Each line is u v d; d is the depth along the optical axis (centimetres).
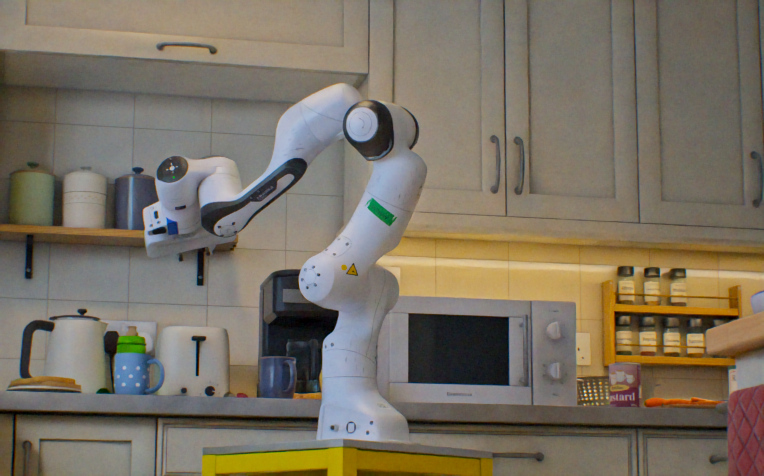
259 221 434.6
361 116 334.2
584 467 382.1
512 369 398.1
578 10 431.8
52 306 419.0
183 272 427.8
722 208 429.7
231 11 411.2
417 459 326.2
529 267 448.6
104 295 422.3
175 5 408.3
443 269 443.3
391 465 320.4
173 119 434.5
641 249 456.7
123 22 404.7
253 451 326.5
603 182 424.6
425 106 417.8
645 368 450.7
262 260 432.9
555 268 450.2
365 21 417.5
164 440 362.4
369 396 335.8
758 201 429.7
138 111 432.9
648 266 456.2
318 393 381.9
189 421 364.1
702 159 431.9
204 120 436.3
